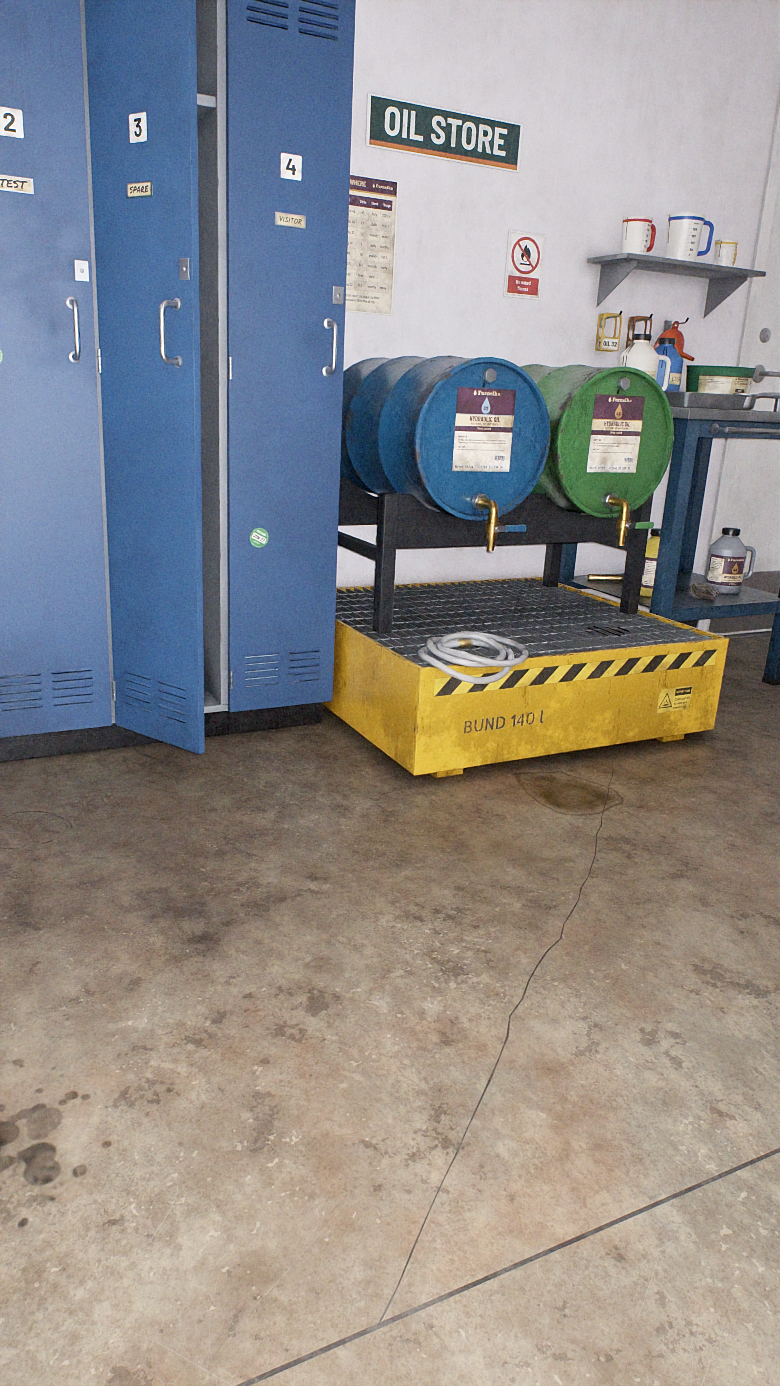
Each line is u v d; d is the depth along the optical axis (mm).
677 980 1579
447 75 2697
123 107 1882
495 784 2328
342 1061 1350
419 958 1603
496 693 2313
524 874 1901
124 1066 1319
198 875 1833
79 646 2260
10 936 1605
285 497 2379
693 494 3507
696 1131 1255
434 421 2288
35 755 2342
